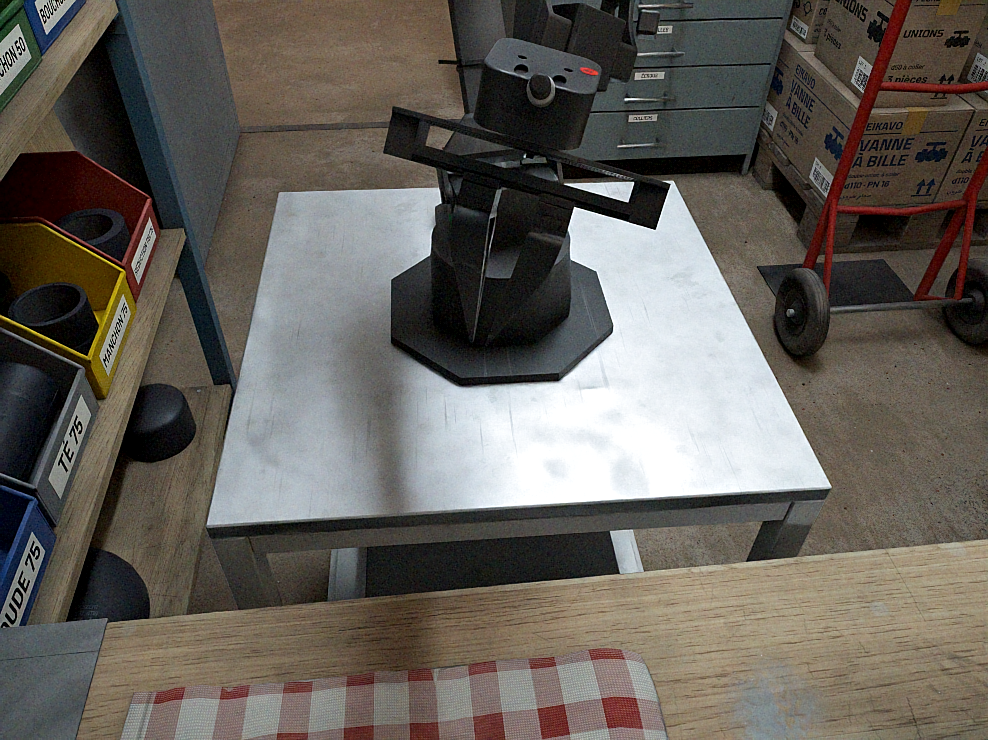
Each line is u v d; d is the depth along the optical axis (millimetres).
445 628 472
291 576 1357
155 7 1742
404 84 2902
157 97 1713
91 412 949
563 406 644
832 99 1970
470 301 430
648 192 402
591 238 830
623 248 817
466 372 659
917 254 2129
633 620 478
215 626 470
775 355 1810
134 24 1594
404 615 478
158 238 1248
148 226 1201
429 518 567
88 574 1065
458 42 632
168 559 1229
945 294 1891
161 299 1142
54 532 837
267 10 3467
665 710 437
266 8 3486
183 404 1377
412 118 403
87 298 989
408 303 727
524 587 493
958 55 1798
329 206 868
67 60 876
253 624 472
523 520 581
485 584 991
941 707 441
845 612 484
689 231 843
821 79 2015
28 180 1172
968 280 1817
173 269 1210
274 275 771
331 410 636
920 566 510
